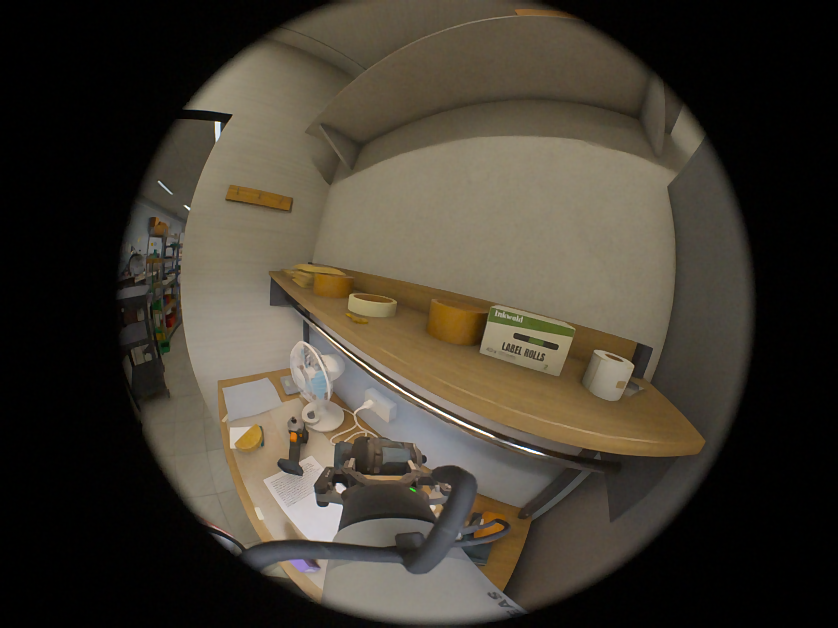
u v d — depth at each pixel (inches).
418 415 19.06
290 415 19.55
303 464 12.86
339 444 10.37
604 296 9.88
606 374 5.04
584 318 10.81
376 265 21.71
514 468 13.02
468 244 15.57
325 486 3.54
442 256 16.95
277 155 17.73
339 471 5.24
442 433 17.43
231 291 18.91
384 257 20.95
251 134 10.51
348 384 26.54
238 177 13.25
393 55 5.94
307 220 29.34
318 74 11.20
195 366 11.52
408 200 19.00
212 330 15.74
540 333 7.54
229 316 19.05
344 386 27.36
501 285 14.23
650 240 6.99
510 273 13.81
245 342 22.49
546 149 10.85
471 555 5.46
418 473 6.10
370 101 13.65
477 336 9.98
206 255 12.84
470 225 15.38
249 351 23.34
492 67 6.87
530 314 8.93
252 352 23.97
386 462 6.92
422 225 18.05
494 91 10.52
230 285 18.54
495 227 14.23
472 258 15.44
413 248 18.69
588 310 10.63
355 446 7.63
